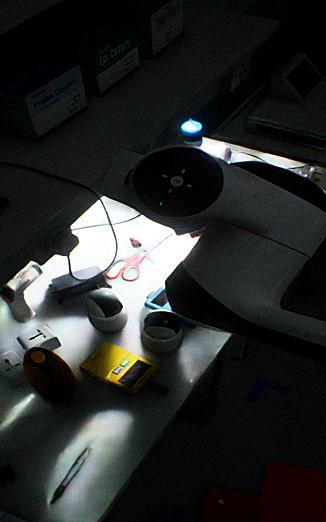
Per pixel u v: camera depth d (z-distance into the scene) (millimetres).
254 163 477
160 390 1024
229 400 1942
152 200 436
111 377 1036
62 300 1174
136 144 889
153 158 438
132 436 983
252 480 1757
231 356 1409
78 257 1272
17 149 887
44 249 840
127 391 1024
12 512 902
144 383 1032
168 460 1806
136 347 1107
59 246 826
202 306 470
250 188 444
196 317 481
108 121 932
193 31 1137
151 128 916
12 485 931
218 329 488
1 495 921
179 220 441
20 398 1038
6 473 934
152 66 1048
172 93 985
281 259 467
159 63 1055
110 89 993
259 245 462
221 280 468
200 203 428
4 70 979
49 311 1172
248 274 466
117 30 949
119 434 986
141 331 1132
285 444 1832
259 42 1124
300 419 1889
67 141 898
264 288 473
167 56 1072
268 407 1921
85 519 892
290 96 1730
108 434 987
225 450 1823
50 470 947
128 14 997
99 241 1304
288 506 902
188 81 1010
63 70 865
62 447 973
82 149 883
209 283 472
